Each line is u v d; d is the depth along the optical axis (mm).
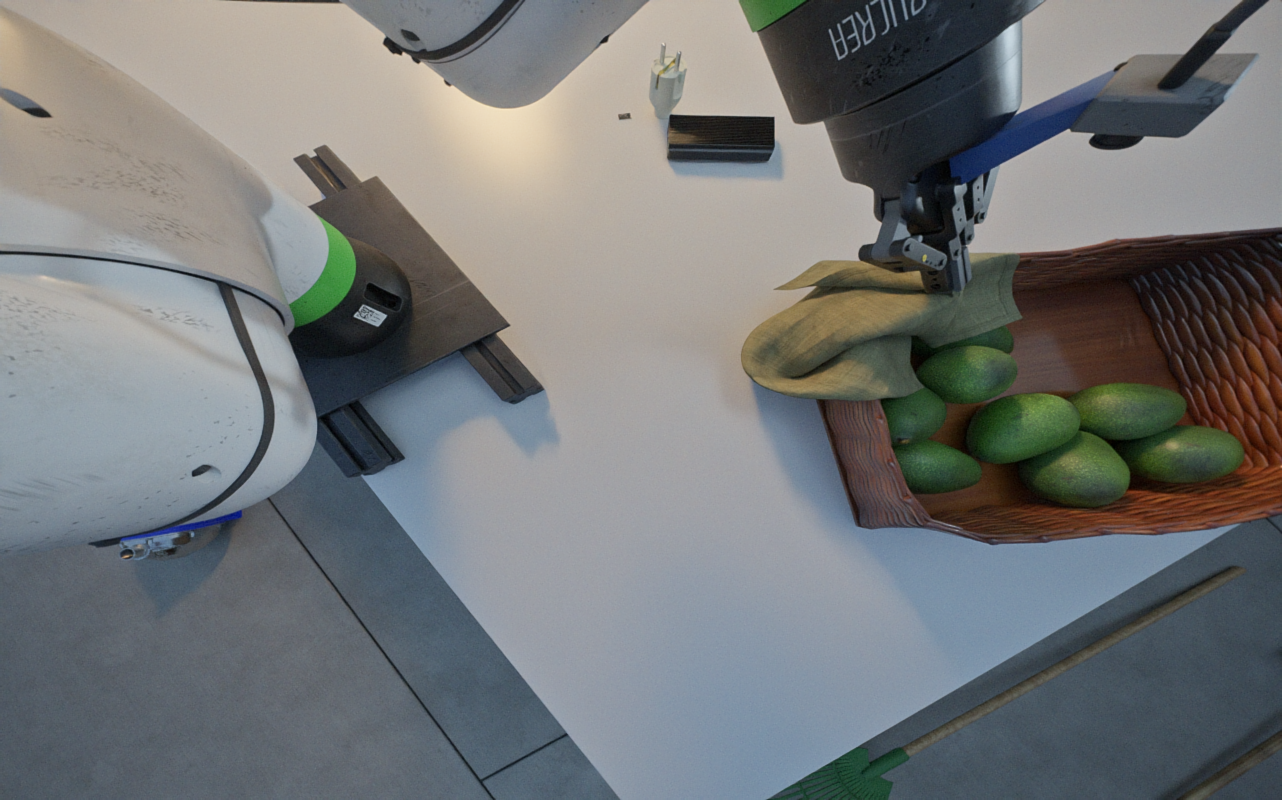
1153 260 373
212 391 151
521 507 401
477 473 406
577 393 416
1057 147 452
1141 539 396
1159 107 147
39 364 105
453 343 376
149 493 137
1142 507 341
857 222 441
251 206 225
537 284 432
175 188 176
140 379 128
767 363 366
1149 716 1065
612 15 164
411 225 392
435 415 414
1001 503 397
